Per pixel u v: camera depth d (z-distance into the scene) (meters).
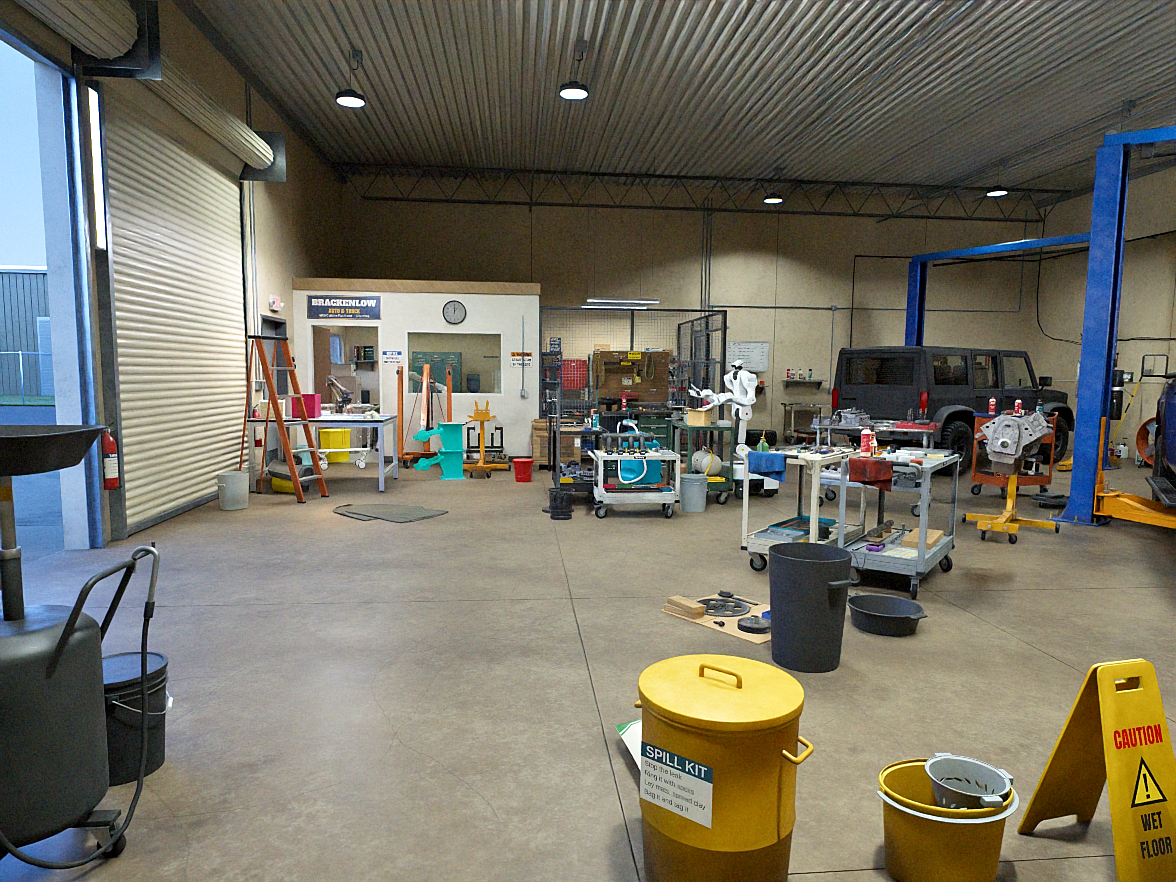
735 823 1.929
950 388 10.843
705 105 10.546
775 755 1.942
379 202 14.691
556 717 3.145
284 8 7.848
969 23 8.108
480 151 13.028
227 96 8.807
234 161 8.745
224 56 8.683
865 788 2.631
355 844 2.289
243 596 4.768
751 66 9.304
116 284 6.262
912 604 4.384
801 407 15.421
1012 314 16.238
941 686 3.504
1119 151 7.054
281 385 11.069
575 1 7.723
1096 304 7.266
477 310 11.679
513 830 2.367
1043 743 2.969
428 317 11.616
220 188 8.452
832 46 8.713
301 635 4.081
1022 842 2.335
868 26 8.191
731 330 15.657
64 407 5.830
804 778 2.692
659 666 2.223
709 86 9.967
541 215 15.026
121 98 6.343
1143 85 9.754
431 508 7.890
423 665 3.685
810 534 5.160
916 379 10.646
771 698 2.006
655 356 11.939
